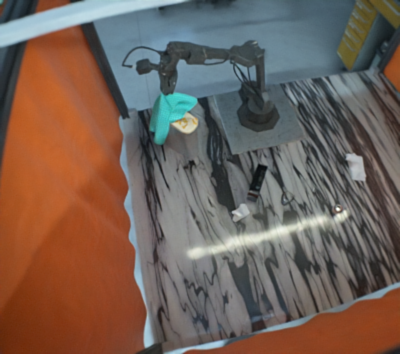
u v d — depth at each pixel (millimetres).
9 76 365
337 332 604
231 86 2476
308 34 2797
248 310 993
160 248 1116
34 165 492
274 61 2608
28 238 431
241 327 966
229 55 912
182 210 1186
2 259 343
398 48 1334
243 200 1192
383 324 493
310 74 2515
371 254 1052
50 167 576
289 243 1098
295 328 878
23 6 420
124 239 1005
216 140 1335
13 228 396
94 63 1095
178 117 1063
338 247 1077
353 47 2127
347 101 1415
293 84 1480
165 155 1312
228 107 1405
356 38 2053
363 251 1061
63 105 681
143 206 1202
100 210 858
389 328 455
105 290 690
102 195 874
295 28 2849
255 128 1329
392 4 1577
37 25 352
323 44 2716
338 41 2738
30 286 384
